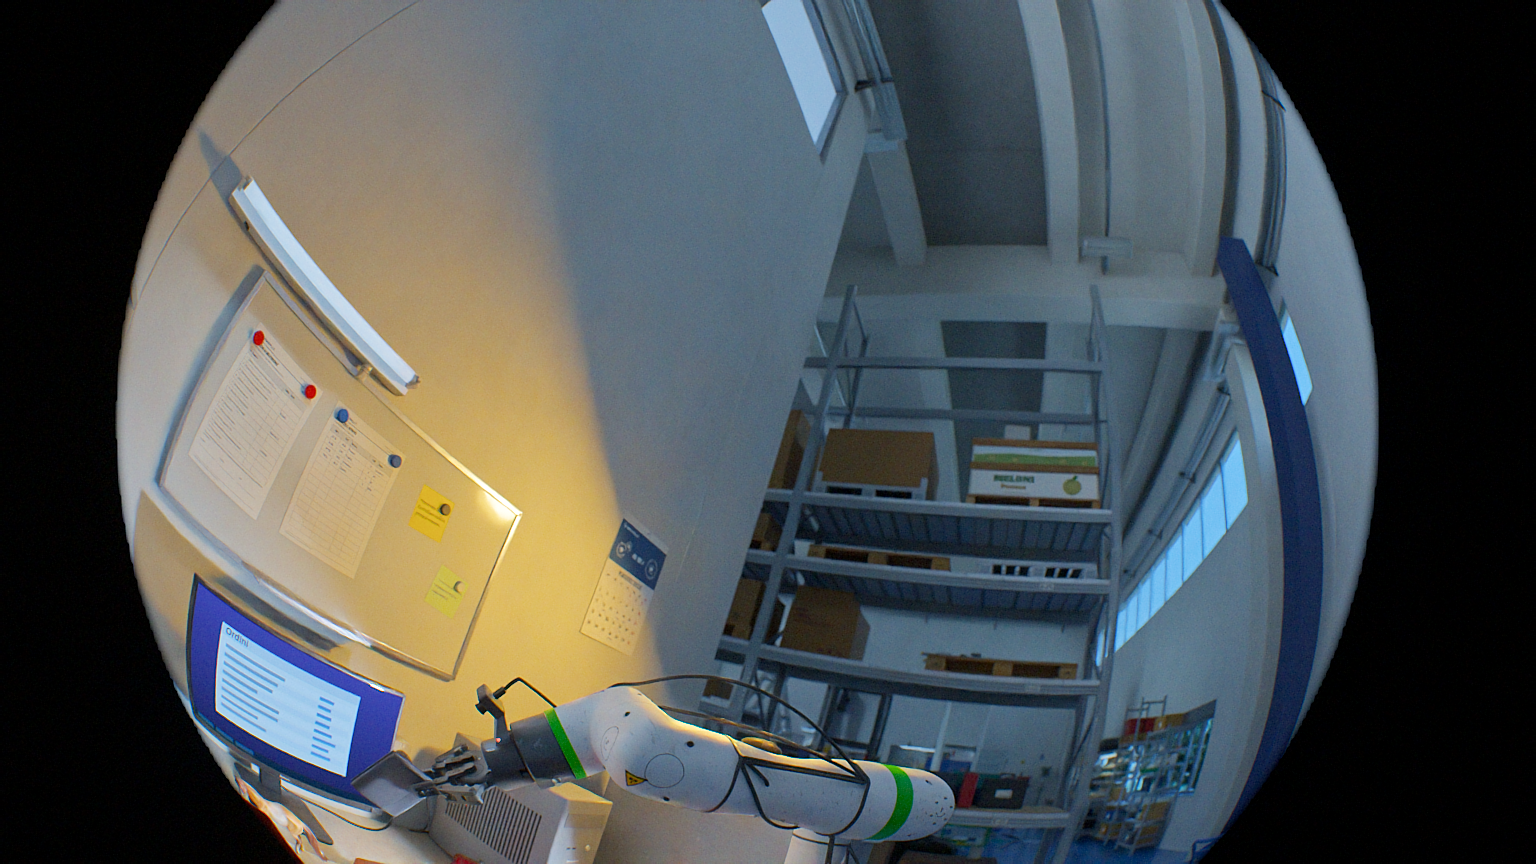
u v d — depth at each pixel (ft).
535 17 3.983
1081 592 11.763
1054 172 17.397
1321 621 6.447
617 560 5.701
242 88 1.564
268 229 2.179
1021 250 22.129
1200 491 21.734
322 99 2.355
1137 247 19.729
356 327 2.831
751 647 14.214
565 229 4.835
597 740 1.825
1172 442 27.527
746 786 1.748
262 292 2.292
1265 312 11.211
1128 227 19.156
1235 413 15.323
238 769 1.341
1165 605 24.739
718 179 7.283
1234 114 11.376
